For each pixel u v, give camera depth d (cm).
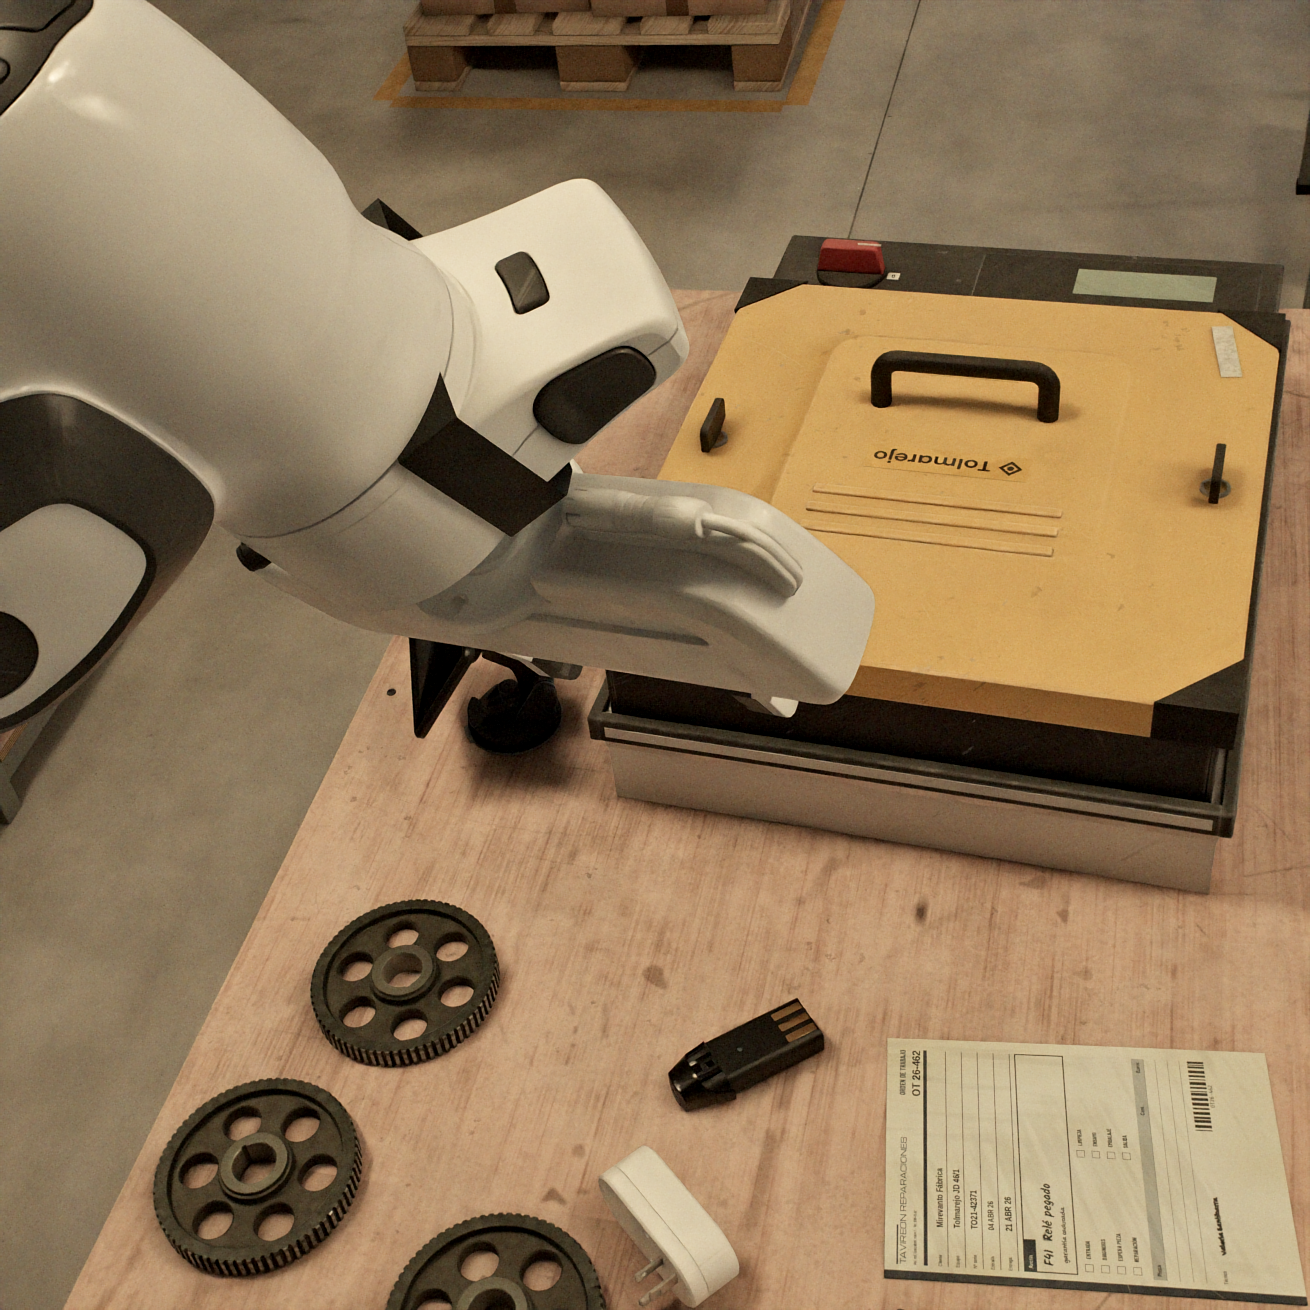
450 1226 100.6
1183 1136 99.8
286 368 41.1
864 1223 98.1
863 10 397.1
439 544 46.7
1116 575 108.4
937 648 106.7
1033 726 106.6
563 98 382.0
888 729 110.4
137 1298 99.6
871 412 121.2
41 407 38.8
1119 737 105.1
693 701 114.1
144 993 219.9
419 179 363.0
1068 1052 104.4
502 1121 105.1
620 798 122.5
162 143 37.3
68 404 39.1
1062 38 377.1
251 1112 107.0
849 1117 102.9
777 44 367.3
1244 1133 99.6
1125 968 108.3
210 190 38.3
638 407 155.5
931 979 109.1
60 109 35.9
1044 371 116.1
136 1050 213.9
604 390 46.4
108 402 39.9
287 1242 99.2
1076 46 373.8
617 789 122.2
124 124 36.7
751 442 123.3
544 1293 96.1
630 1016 109.4
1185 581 108.6
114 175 36.8
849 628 51.3
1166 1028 105.0
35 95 35.6
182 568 43.2
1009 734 107.6
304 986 113.7
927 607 109.3
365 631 264.2
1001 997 107.7
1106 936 110.1
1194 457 117.0
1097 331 128.4
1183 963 108.1
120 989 220.8
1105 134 346.4
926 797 113.4
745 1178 100.8
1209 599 107.3
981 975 108.9
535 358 45.5
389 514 45.3
